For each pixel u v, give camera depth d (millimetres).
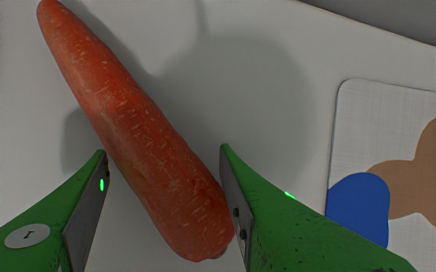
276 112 193
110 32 179
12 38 170
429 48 214
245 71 191
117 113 143
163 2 185
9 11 170
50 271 84
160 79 182
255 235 101
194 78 185
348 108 199
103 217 173
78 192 115
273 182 190
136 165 141
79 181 123
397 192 201
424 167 206
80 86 145
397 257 84
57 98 172
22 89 169
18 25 170
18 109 168
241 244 117
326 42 201
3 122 167
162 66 183
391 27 289
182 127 183
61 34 147
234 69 190
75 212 105
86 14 177
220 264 182
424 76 212
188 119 184
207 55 188
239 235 120
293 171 193
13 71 169
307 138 196
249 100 190
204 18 188
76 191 116
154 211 144
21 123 168
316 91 198
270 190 117
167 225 143
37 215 100
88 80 144
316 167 196
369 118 201
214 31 189
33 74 170
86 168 134
